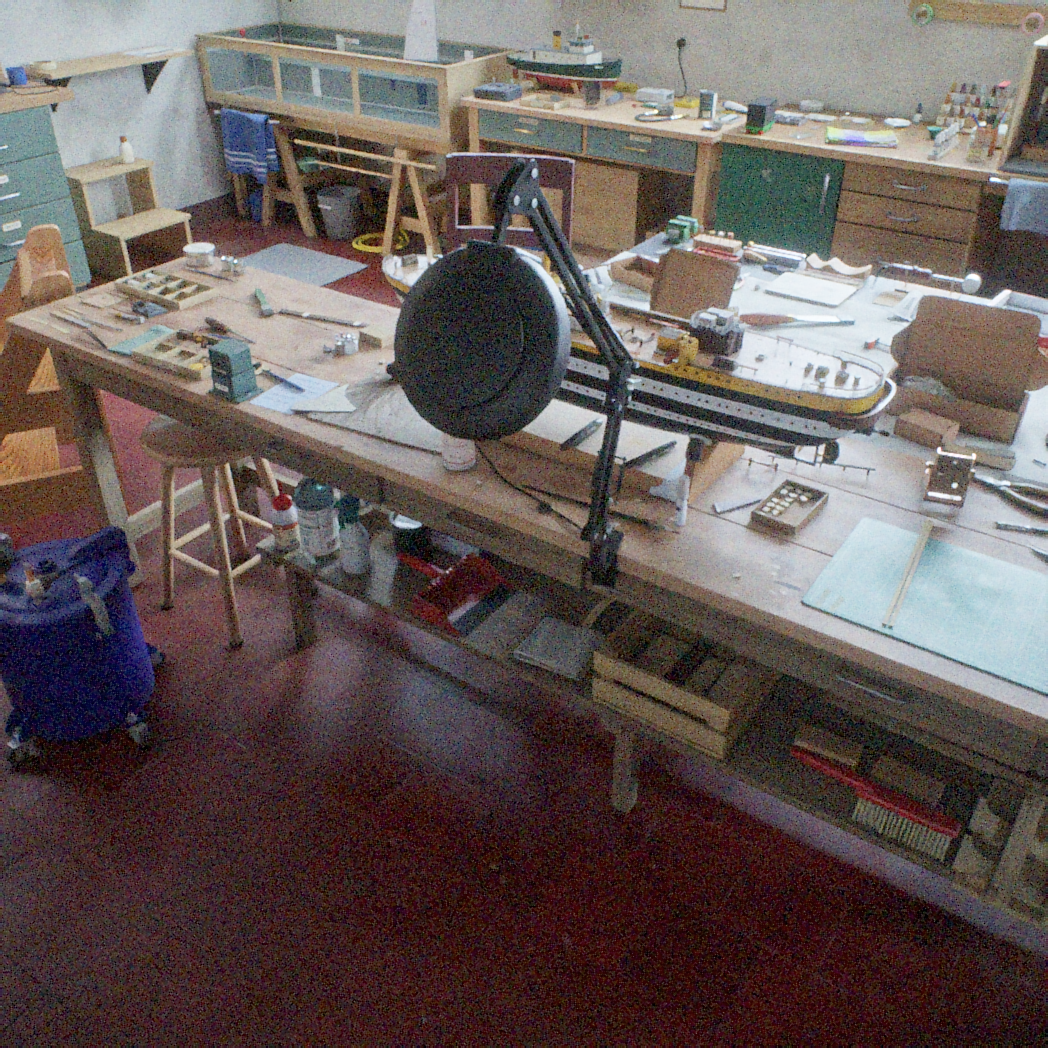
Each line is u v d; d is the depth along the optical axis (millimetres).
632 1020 1733
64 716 2157
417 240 5177
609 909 1914
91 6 4536
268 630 2594
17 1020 1730
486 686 2422
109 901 1926
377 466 1770
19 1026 1721
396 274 1872
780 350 1592
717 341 1567
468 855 2016
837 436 1481
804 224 3662
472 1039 1704
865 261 3595
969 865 1568
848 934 1871
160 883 1959
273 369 2079
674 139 3813
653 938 1863
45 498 2759
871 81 3874
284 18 5381
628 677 1814
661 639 2027
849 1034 1713
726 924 1888
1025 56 3552
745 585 1473
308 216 5187
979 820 1640
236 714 2342
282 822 2083
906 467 1756
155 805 2119
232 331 2221
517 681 2437
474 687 2419
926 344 1962
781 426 1509
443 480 1716
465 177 3078
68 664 2090
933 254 3451
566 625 2064
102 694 2170
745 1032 1716
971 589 1462
